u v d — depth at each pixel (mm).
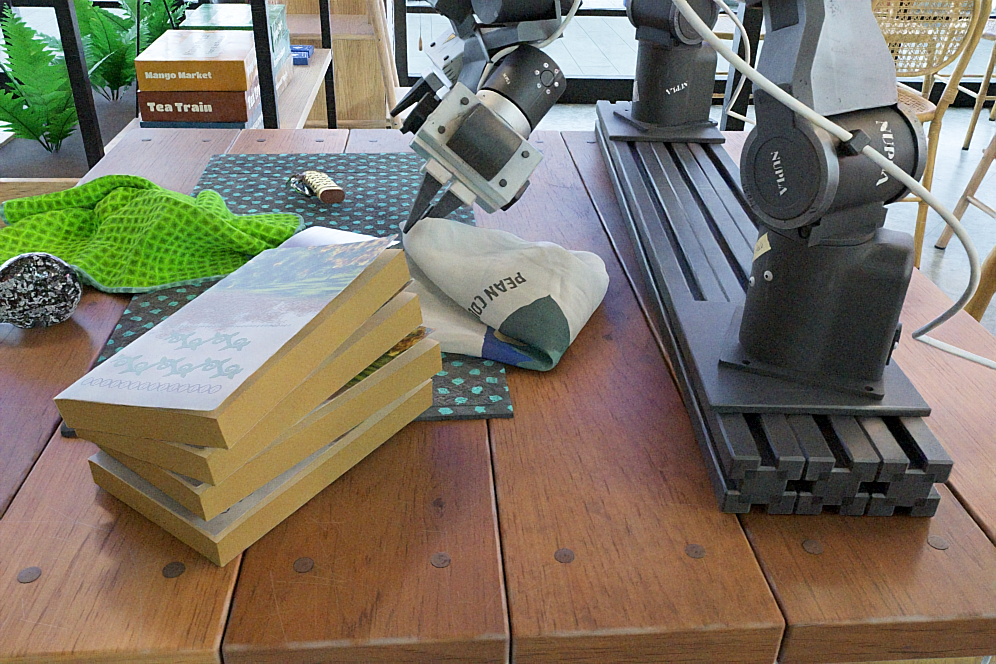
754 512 479
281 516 458
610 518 471
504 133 675
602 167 979
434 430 536
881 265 476
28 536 446
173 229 687
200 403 383
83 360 594
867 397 498
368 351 487
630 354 622
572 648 407
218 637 395
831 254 476
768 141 466
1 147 1775
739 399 493
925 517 479
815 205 450
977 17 2169
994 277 1003
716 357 532
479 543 451
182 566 430
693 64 939
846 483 465
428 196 697
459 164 687
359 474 497
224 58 1543
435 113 677
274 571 430
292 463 454
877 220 494
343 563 436
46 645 387
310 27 2597
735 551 451
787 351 511
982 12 2173
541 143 1049
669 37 910
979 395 589
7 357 595
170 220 683
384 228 799
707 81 956
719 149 917
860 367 505
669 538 458
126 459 457
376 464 505
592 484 495
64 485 481
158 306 657
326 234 718
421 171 705
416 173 932
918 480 464
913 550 456
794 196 460
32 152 1754
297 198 859
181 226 688
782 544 457
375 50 2993
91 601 410
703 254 680
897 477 463
